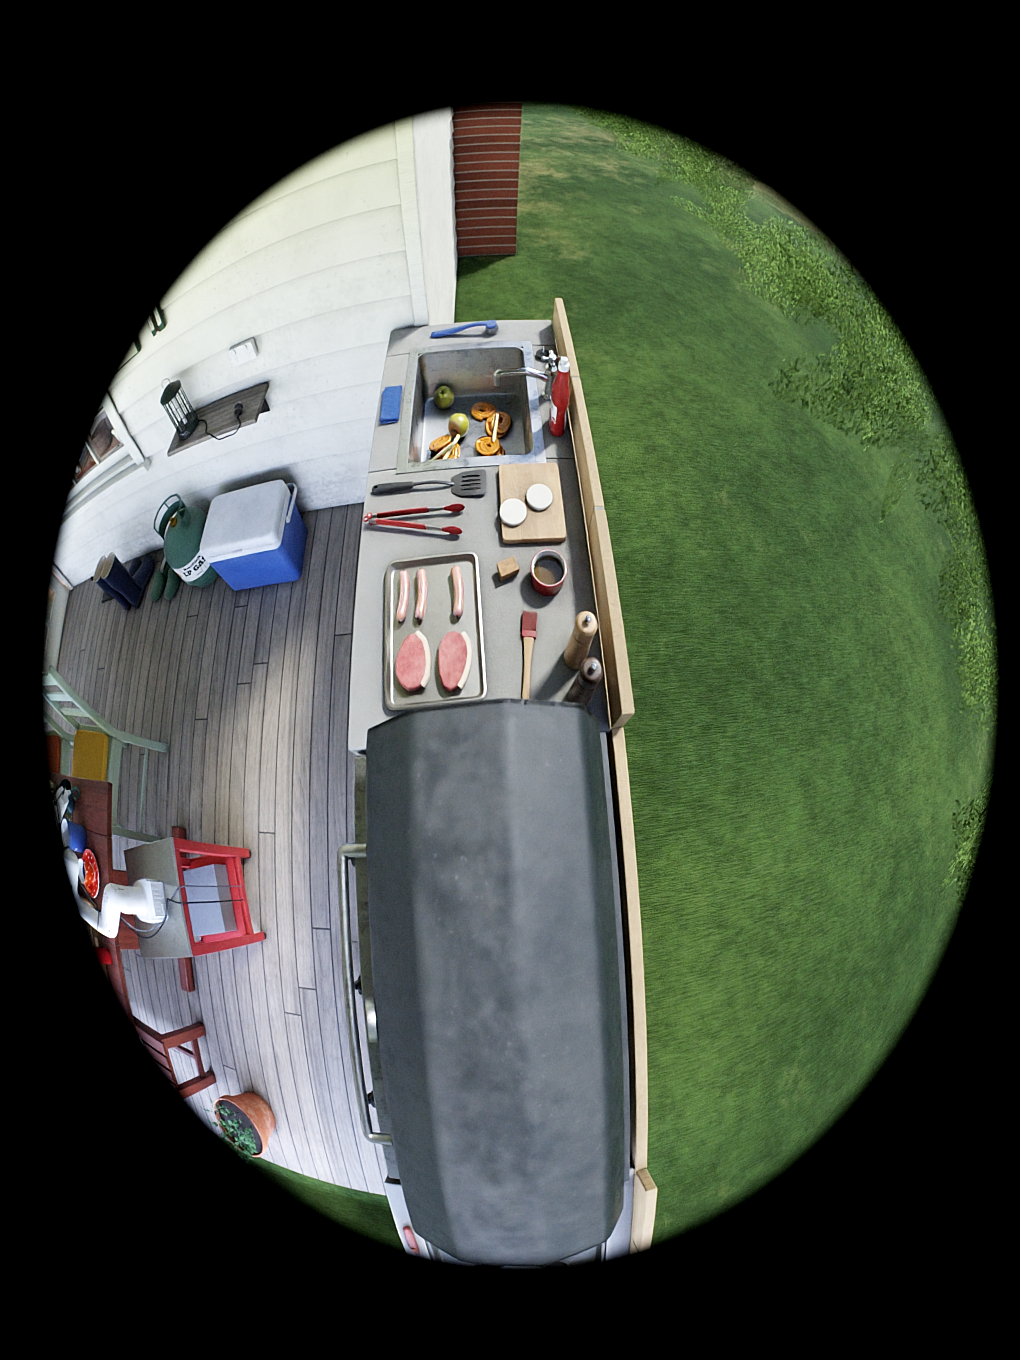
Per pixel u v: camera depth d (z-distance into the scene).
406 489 1.157
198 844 1.308
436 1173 0.486
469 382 1.459
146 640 1.947
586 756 0.713
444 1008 0.559
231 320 1.127
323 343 1.364
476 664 1.027
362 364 1.498
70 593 2.019
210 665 1.928
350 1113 1.407
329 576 2.079
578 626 0.884
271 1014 1.507
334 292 1.187
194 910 1.382
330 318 1.284
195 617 1.995
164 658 1.924
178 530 1.714
